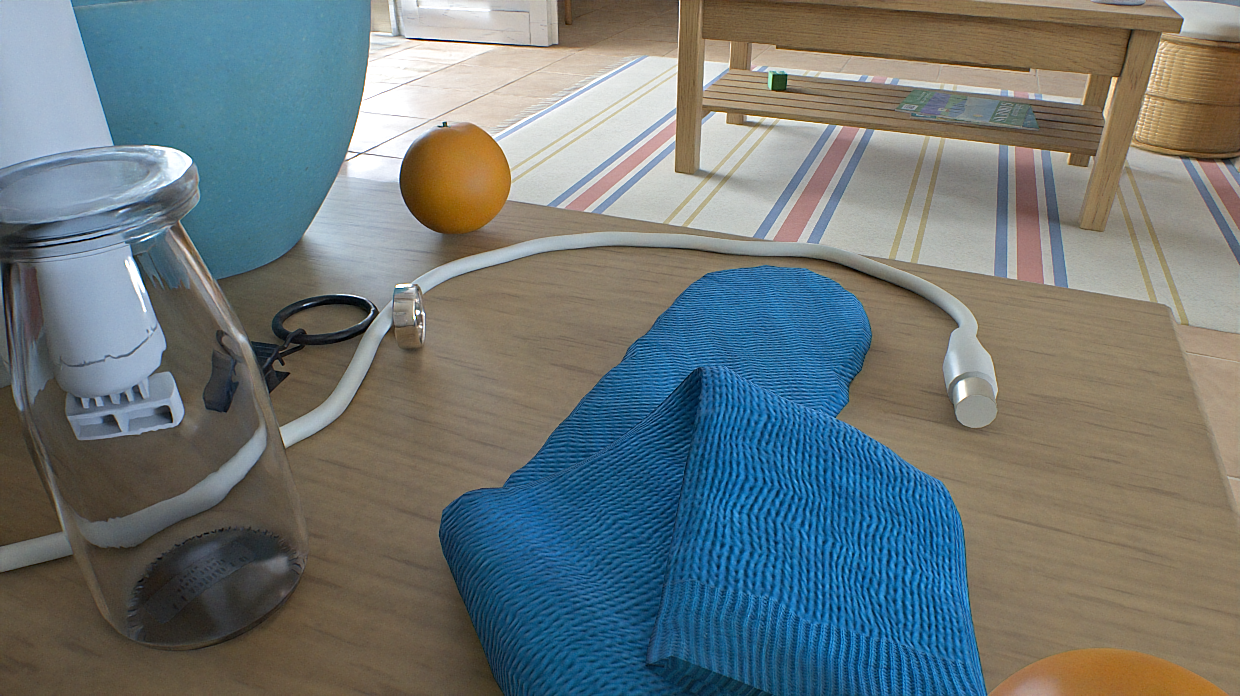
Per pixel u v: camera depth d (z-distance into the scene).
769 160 2.095
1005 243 1.662
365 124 2.394
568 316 0.330
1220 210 1.829
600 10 4.079
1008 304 0.339
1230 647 0.191
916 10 1.625
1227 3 3.028
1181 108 2.095
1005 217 1.780
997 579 0.211
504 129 2.341
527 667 0.162
